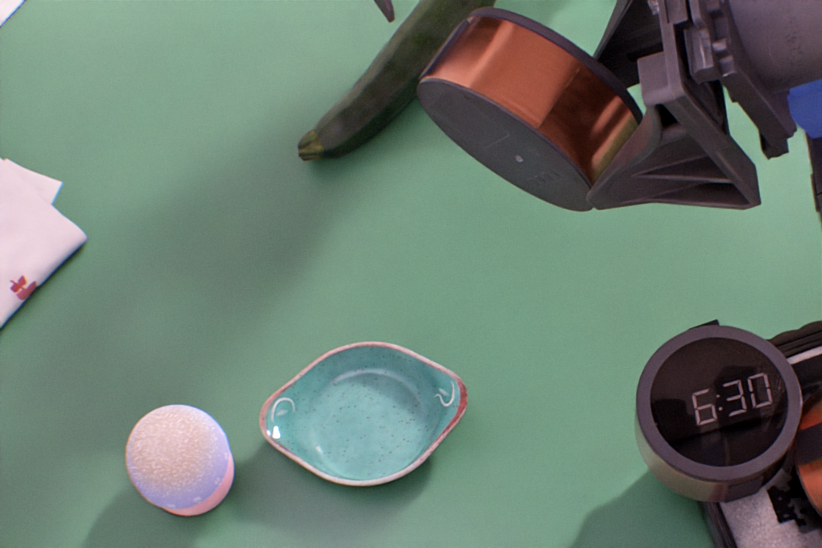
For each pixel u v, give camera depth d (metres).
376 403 0.955
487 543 0.926
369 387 0.960
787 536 0.857
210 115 1.062
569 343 0.981
